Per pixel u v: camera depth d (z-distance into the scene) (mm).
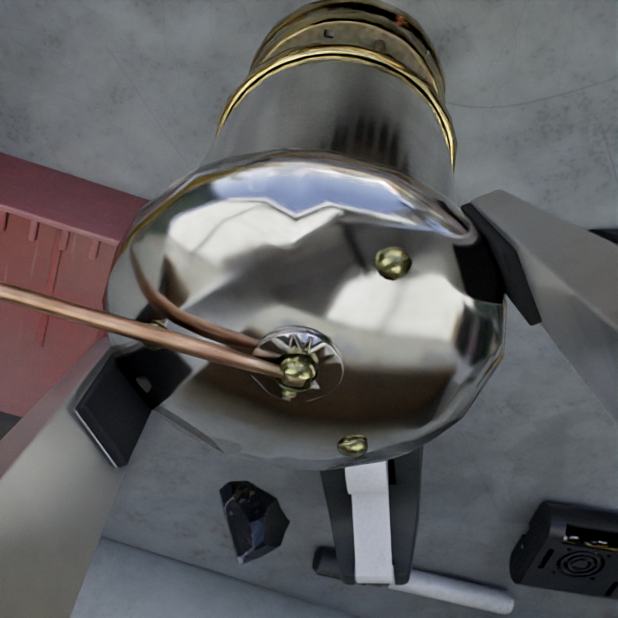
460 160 297
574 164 295
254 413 119
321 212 100
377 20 234
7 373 379
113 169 310
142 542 463
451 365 114
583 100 279
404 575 360
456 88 280
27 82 290
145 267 108
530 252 88
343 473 360
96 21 274
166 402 124
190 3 268
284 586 481
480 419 381
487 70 275
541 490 409
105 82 288
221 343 111
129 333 107
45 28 277
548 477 403
